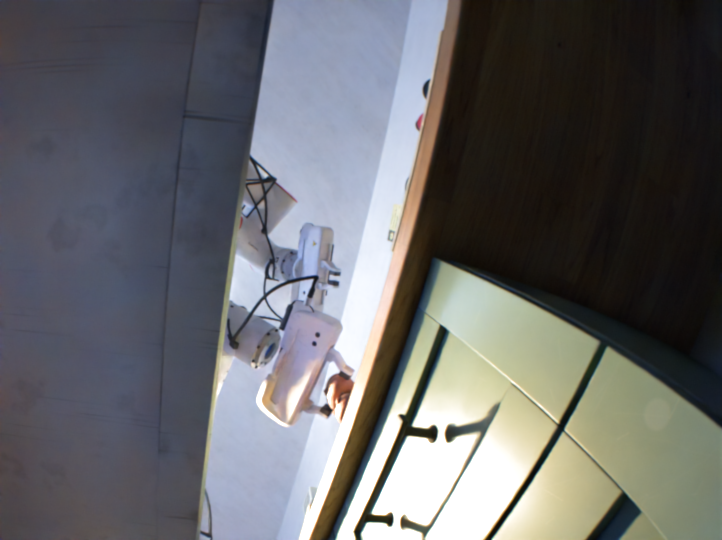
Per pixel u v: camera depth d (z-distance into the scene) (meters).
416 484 0.333
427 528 0.304
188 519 0.319
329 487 0.475
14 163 0.209
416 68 1.322
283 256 0.849
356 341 1.950
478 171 0.284
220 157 0.183
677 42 0.155
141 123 0.201
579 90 0.228
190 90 0.164
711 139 0.208
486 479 0.231
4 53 0.168
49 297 0.258
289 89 1.590
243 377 2.435
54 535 0.390
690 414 0.099
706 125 0.201
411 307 0.355
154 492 0.354
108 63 0.180
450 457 0.287
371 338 0.396
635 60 0.191
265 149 1.753
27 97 0.187
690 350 0.364
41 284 0.253
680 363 0.200
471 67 0.235
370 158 1.762
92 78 0.184
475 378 0.266
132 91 0.191
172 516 0.318
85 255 0.244
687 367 0.198
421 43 1.250
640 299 0.334
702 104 0.188
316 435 2.480
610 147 0.252
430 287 0.329
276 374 0.633
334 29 1.412
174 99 0.194
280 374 0.636
